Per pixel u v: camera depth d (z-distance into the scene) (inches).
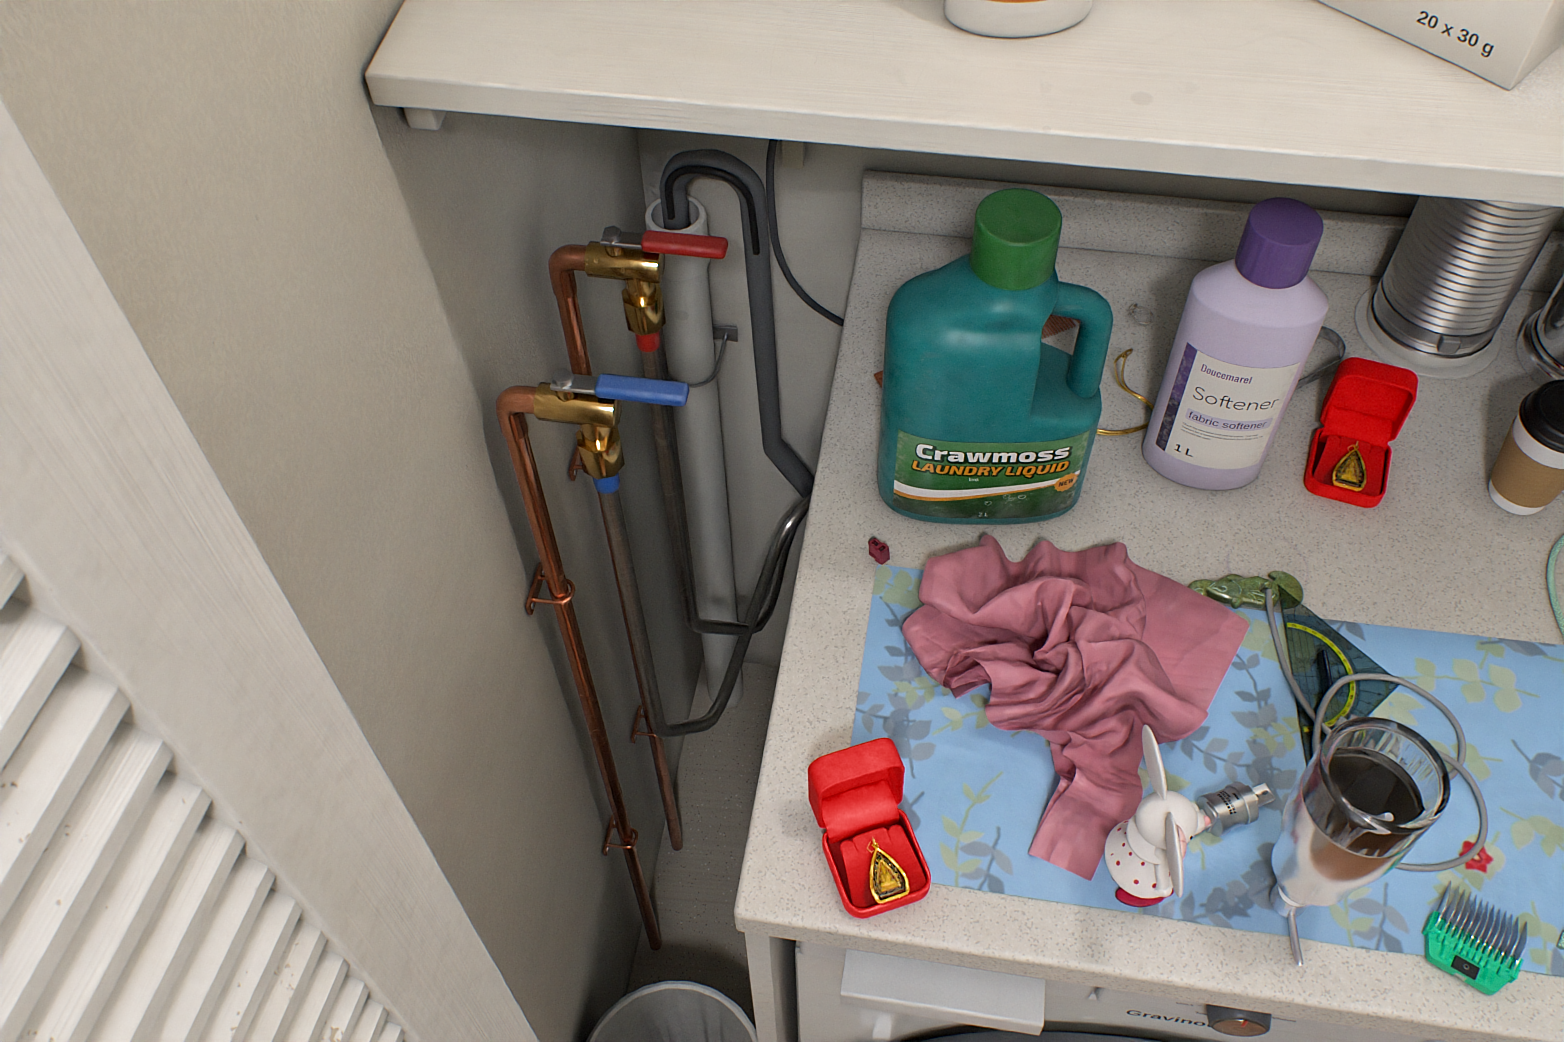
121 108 20.33
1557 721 38.98
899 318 38.01
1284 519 43.40
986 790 38.16
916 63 27.54
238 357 24.51
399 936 19.32
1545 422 40.06
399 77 27.74
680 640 73.23
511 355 39.59
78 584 11.12
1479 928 35.26
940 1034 48.10
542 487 44.28
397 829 18.55
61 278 10.29
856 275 50.35
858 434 45.89
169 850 13.37
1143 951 35.46
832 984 44.52
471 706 39.78
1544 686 39.65
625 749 62.33
